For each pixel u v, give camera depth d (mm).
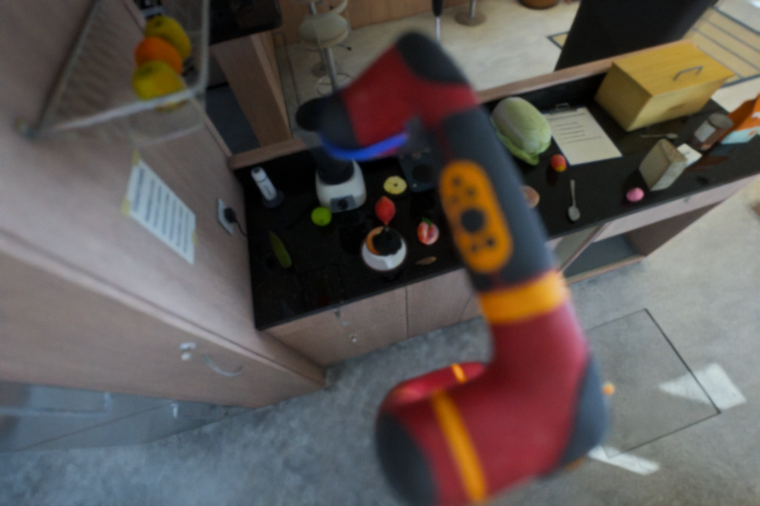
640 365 1637
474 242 315
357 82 389
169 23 583
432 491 263
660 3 1490
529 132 1120
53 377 638
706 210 1446
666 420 1507
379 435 332
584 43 1882
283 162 1220
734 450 1424
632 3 1574
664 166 1045
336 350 1519
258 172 1083
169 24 583
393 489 293
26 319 453
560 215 1090
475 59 3080
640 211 1107
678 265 1889
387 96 369
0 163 357
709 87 1168
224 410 1376
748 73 2699
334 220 1152
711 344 1657
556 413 279
